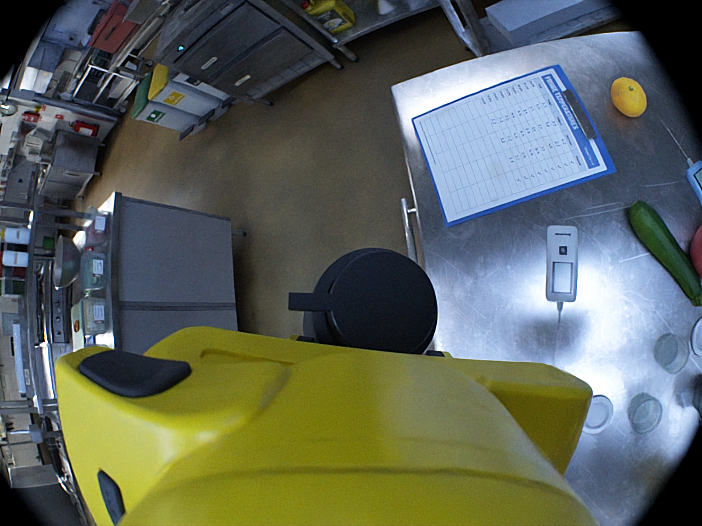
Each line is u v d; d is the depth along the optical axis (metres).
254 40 1.360
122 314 1.284
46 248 4.723
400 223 1.532
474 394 0.059
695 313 0.310
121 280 1.305
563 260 0.440
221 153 2.289
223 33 1.265
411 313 0.201
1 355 3.962
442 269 0.566
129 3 1.575
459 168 0.550
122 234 1.334
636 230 0.362
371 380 0.057
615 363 0.393
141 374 0.070
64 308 2.599
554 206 0.464
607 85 0.393
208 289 1.716
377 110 1.620
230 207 2.176
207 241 1.756
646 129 0.358
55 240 4.941
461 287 0.547
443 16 1.416
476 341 0.527
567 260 0.436
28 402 1.087
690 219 0.319
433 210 0.579
